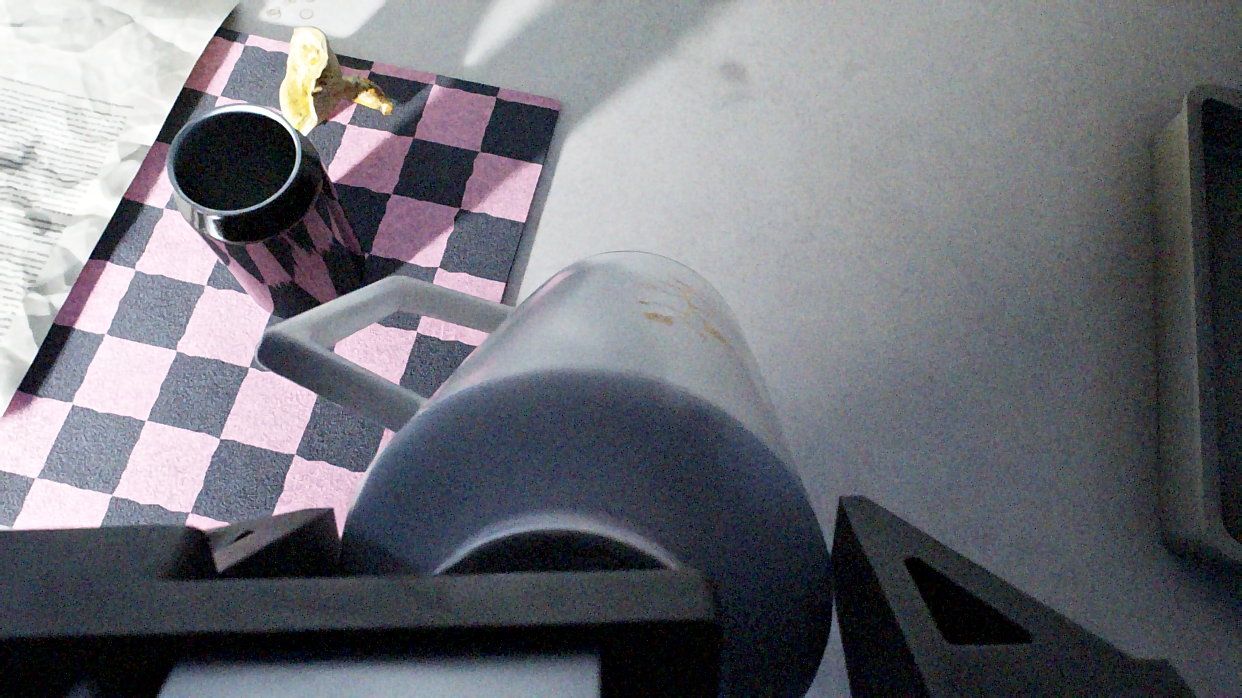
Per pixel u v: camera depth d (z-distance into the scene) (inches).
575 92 21.14
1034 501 18.08
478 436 4.89
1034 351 19.35
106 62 20.39
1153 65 22.61
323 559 5.23
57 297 17.95
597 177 20.30
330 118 20.27
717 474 4.83
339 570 5.44
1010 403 18.86
